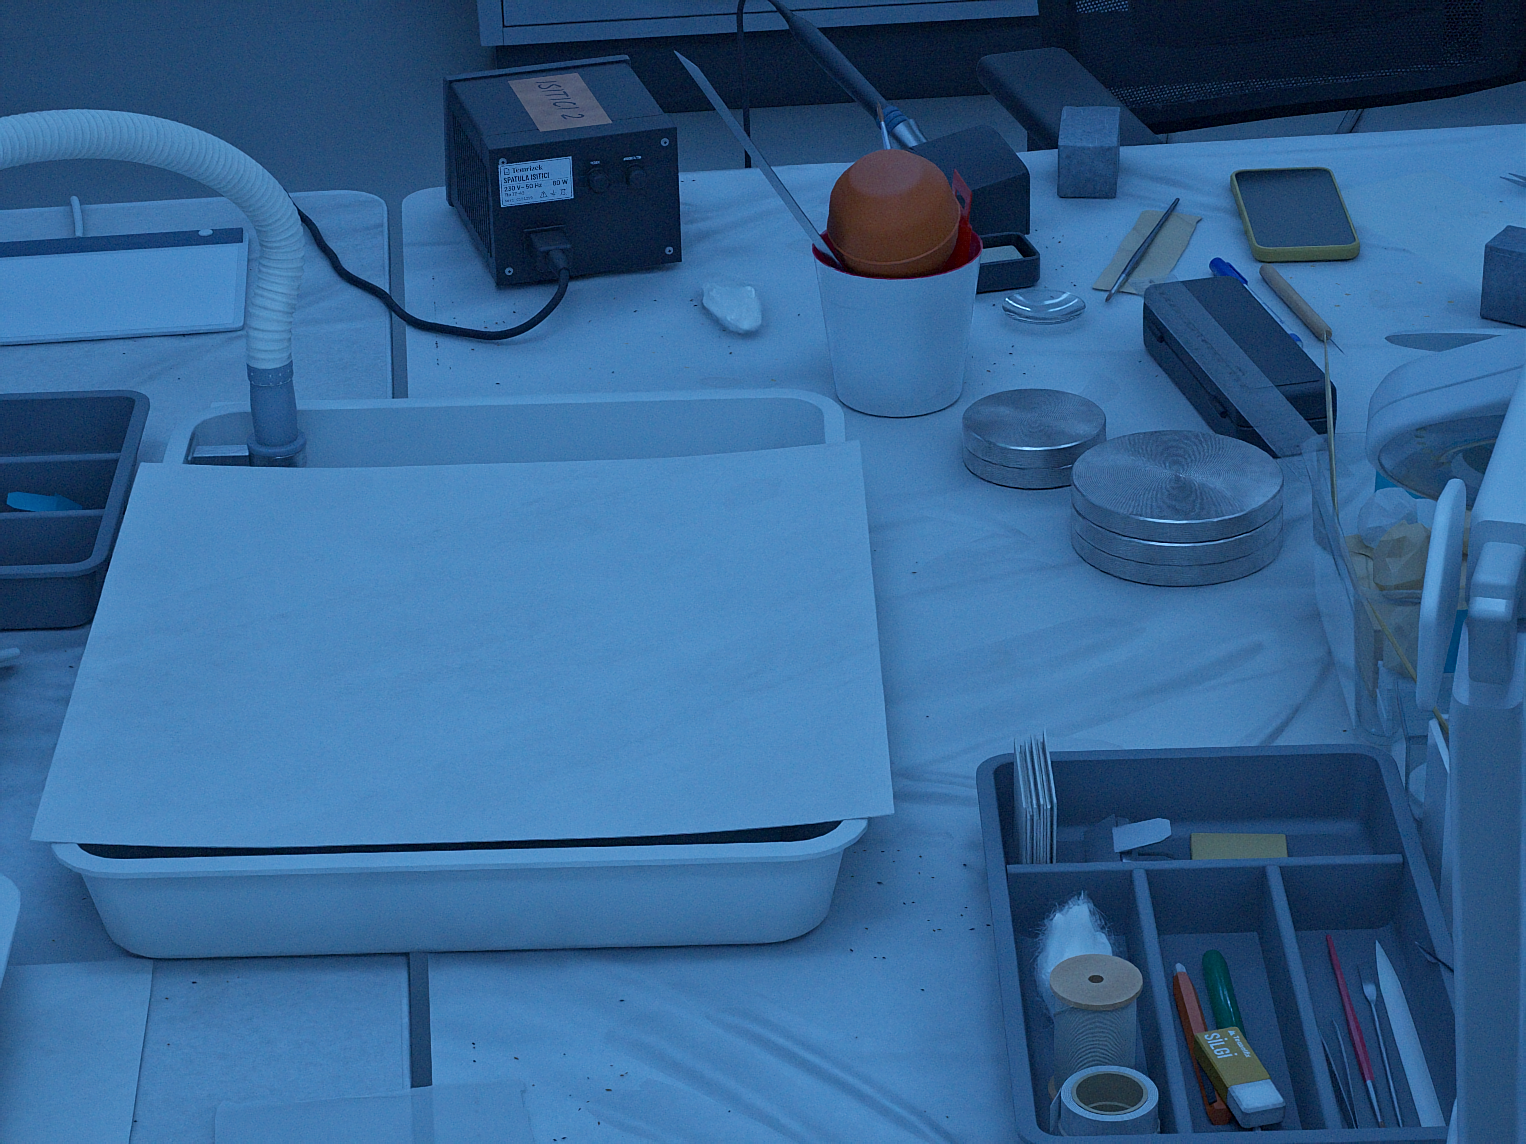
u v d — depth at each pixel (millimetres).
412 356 2536
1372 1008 1813
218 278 2652
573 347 2542
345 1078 1797
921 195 2353
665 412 2307
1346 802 1961
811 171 2814
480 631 2057
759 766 1915
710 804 1886
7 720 2112
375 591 2101
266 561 2134
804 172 2813
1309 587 2210
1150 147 2840
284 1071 1803
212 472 2232
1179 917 1876
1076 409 2366
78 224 2740
